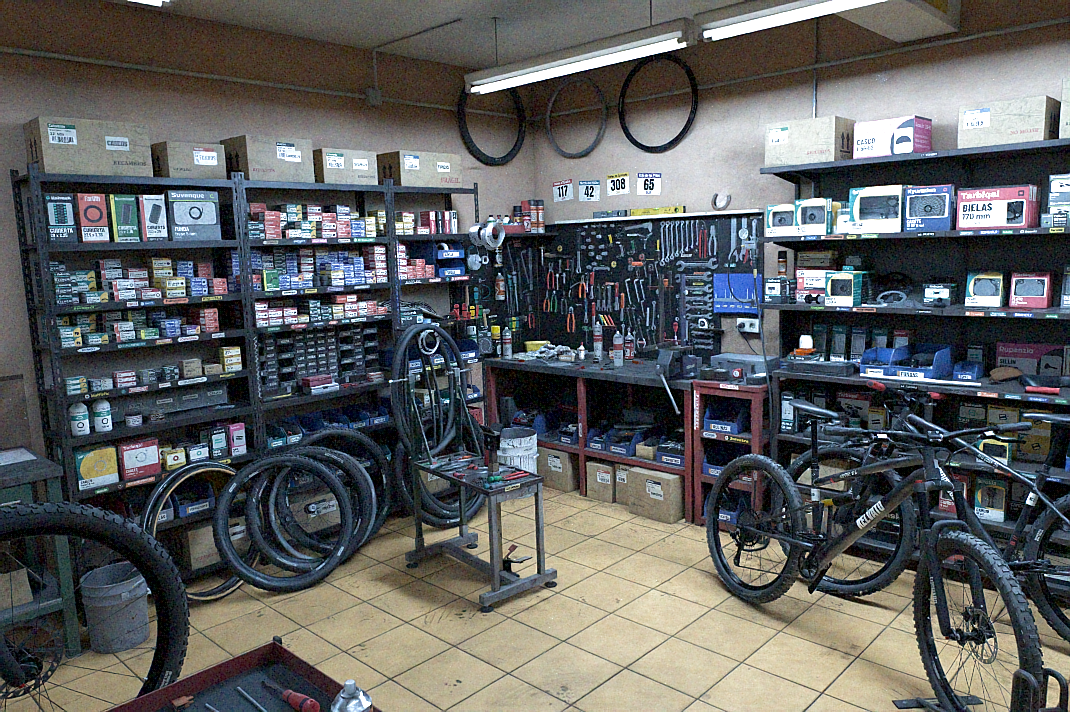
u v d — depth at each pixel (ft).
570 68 13.191
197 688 5.427
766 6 10.700
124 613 11.368
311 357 15.341
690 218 17.133
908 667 10.291
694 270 17.227
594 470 17.300
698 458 15.383
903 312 13.258
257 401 14.021
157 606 6.407
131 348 12.421
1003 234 12.095
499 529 13.029
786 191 15.612
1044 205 12.644
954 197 13.130
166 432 13.908
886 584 11.798
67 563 11.145
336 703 4.023
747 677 10.187
